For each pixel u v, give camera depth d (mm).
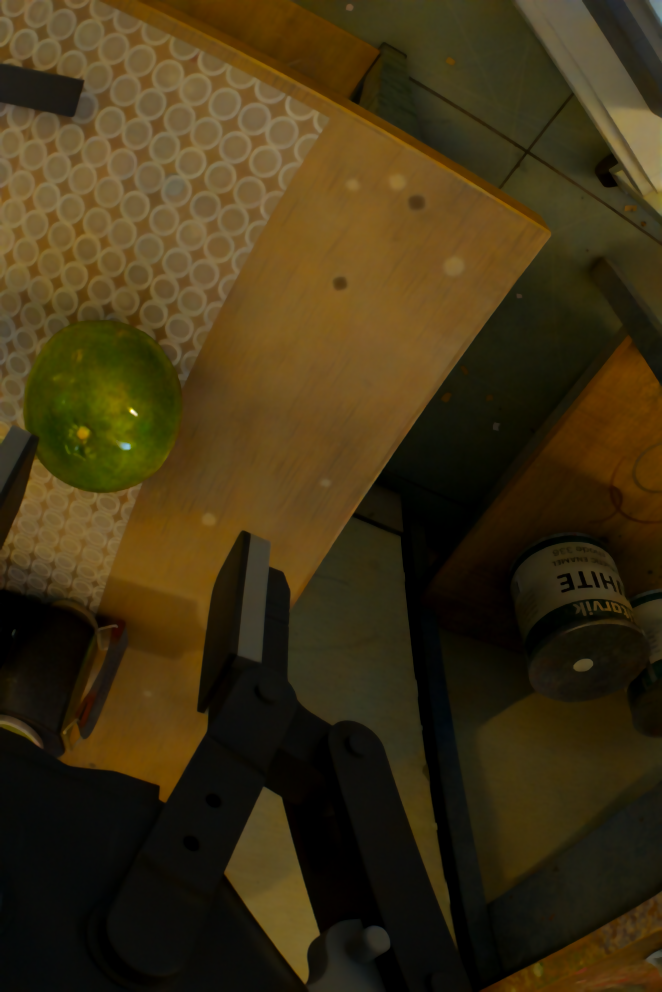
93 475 205
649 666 1143
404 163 223
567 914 683
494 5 855
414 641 1105
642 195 858
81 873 75
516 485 1056
